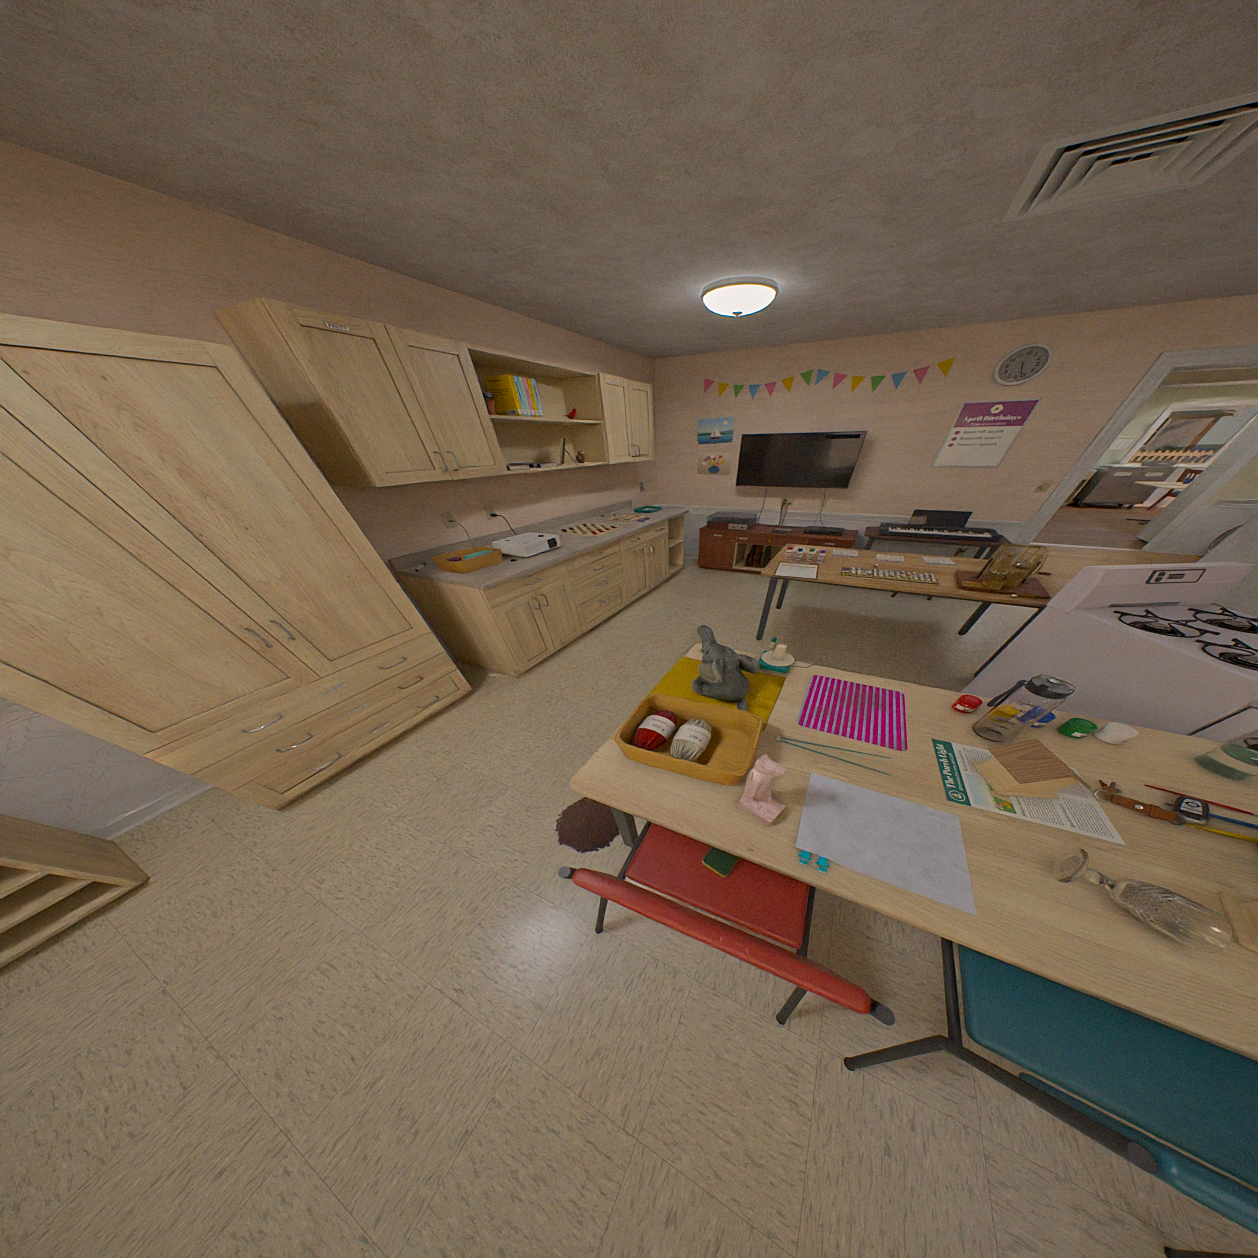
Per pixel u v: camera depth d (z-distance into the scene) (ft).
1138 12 2.029
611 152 2.940
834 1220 2.165
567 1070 2.700
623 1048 2.793
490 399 5.970
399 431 4.741
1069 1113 1.324
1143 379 7.282
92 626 2.861
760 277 5.242
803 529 11.537
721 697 3.397
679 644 8.326
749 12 1.994
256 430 3.256
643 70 2.295
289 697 4.144
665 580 12.149
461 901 3.712
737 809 2.494
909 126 2.746
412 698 5.526
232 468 3.210
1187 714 3.372
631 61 2.239
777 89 2.436
